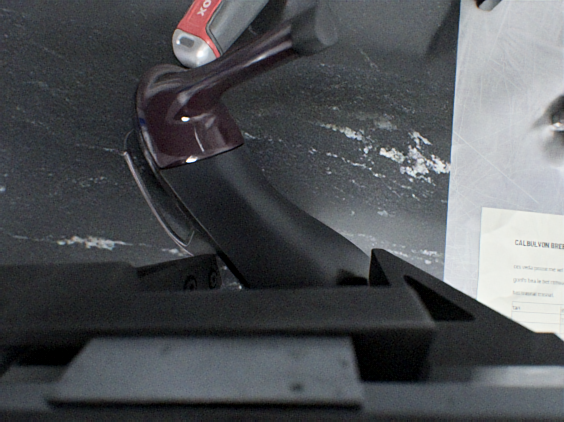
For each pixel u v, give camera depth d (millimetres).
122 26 141
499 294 163
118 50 141
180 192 90
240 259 84
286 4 153
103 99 139
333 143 153
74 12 139
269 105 149
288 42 54
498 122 168
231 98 147
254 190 99
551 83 173
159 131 87
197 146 92
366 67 157
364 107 156
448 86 163
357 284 91
